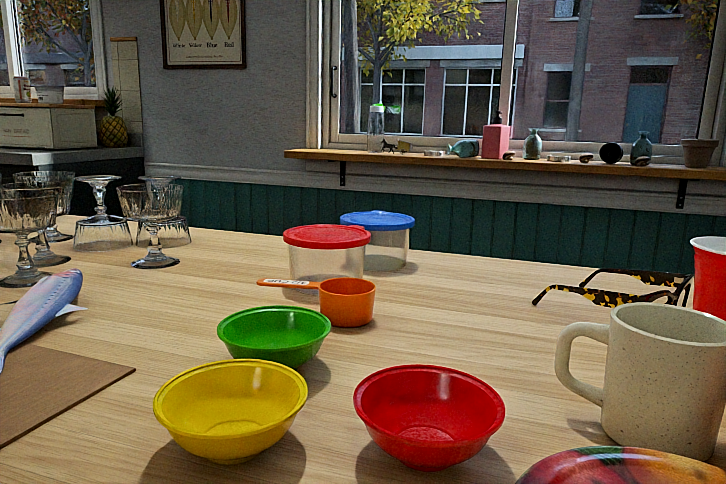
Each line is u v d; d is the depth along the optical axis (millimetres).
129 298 670
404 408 402
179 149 2664
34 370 471
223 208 2641
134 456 362
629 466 153
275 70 2415
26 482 334
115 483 335
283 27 2362
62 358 496
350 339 563
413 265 856
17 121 2338
